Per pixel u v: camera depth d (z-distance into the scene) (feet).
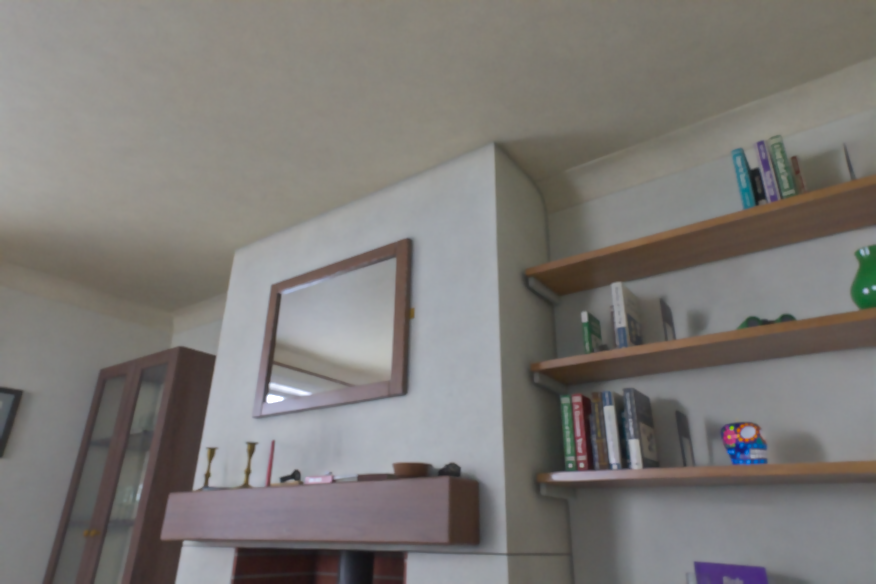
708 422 5.711
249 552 7.259
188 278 10.613
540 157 7.074
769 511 5.200
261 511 6.367
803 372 5.387
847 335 4.875
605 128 6.567
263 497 6.422
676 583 5.441
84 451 10.391
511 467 5.451
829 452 5.088
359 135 6.748
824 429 5.160
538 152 6.984
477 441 5.597
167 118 6.559
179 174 7.562
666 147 6.779
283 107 6.341
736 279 5.993
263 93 6.151
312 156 7.139
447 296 6.430
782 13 5.164
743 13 5.161
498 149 6.844
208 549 7.436
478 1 5.062
